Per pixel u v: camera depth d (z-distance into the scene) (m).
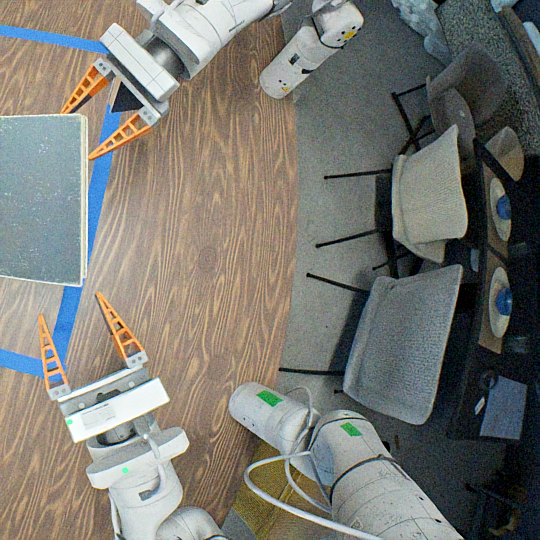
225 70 0.783
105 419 0.217
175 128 0.724
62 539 0.390
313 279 1.209
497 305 0.392
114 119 0.733
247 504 0.712
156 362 0.546
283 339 0.542
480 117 0.941
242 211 0.650
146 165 0.693
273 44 0.819
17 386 0.535
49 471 0.464
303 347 1.095
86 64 0.789
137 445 0.212
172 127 0.725
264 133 0.717
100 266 0.619
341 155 1.430
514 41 0.853
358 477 0.127
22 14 0.853
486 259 0.484
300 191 1.367
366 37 1.764
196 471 0.446
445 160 0.622
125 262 0.621
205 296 0.589
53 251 0.361
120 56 0.313
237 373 0.525
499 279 0.432
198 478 0.438
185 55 0.303
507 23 0.890
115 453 0.211
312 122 1.503
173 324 0.572
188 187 0.673
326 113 1.524
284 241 0.621
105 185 0.679
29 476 0.459
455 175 0.564
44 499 0.436
